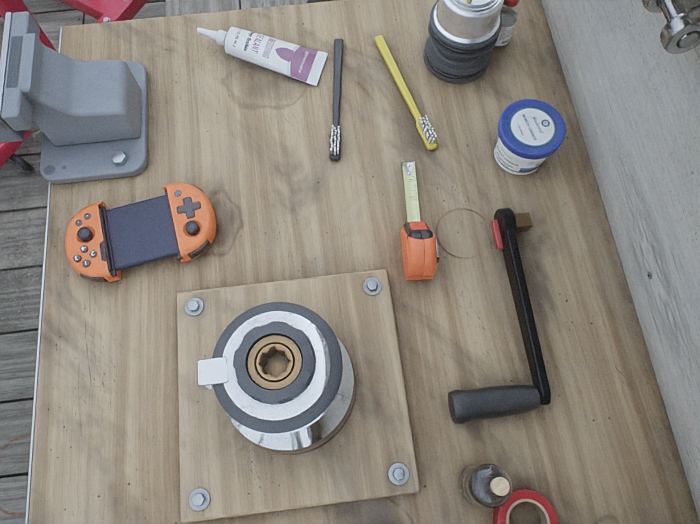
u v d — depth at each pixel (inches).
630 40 23.51
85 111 25.78
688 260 21.37
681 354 22.46
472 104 29.36
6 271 63.81
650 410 24.03
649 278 24.02
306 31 31.01
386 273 25.34
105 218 26.18
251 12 31.47
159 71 30.09
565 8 28.90
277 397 17.84
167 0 49.50
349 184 27.75
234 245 26.64
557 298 25.74
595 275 26.12
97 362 24.74
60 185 27.74
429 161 28.20
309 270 26.21
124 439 23.63
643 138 23.38
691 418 22.27
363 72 30.06
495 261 26.36
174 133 28.76
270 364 19.27
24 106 23.94
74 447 23.52
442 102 29.41
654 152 22.74
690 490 22.86
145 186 27.72
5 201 66.85
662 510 22.68
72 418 23.92
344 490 22.21
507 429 23.76
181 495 22.16
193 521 21.88
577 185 27.73
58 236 26.80
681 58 20.46
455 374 24.56
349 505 22.75
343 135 28.72
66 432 23.72
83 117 25.89
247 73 30.04
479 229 26.92
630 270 25.55
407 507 22.72
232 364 18.57
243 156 28.30
